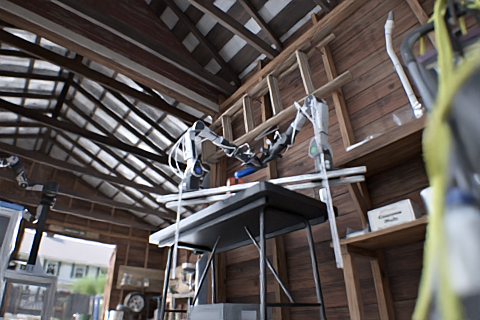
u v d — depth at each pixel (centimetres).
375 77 176.4
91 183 822.7
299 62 199.7
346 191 168.5
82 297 1229.0
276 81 224.4
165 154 621.0
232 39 291.1
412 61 83.1
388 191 148.7
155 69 272.5
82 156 735.0
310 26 243.7
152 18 299.0
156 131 587.3
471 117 31.9
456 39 70.8
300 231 185.5
